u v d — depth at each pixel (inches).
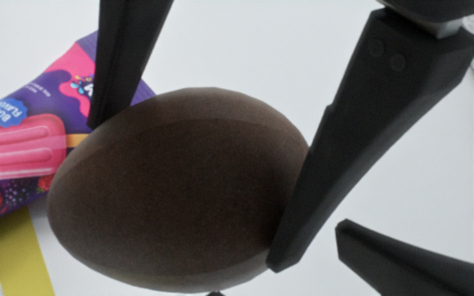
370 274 11.95
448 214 19.89
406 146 20.73
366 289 18.77
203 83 21.13
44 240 18.69
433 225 19.71
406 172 20.36
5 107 18.67
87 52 20.18
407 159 20.54
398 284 11.54
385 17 11.01
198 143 12.47
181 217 12.38
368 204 19.84
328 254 19.12
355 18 22.59
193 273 12.73
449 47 10.94
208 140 12.49
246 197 12.44
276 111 13.25
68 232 13.03
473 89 21.77
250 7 22.46
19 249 18.52
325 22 22.43
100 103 13.59
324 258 19.06
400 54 10.80
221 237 12.47
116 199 12.56
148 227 12.47
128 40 13.20
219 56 21.58
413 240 19.47
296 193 12.09
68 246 13.18
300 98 21.16
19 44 21.24
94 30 21.65
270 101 21.03
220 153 12.43
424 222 19.73
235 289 18.51
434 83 10.97
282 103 21.04
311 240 12.75
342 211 19.69
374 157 11.94
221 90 13.20
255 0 22.60
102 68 13.38
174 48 21.59
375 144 11.46
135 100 19.93
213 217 12.38
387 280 11.70
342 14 22.62
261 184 12.51
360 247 11.89
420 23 11.02
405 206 19.90
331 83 21.47
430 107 11.65
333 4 22.77
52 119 18.69
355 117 11.32
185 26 21.96
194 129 12.56
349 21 22.52
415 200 20.00
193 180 12.35
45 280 18.22
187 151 12.43
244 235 12.54
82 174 12.87
